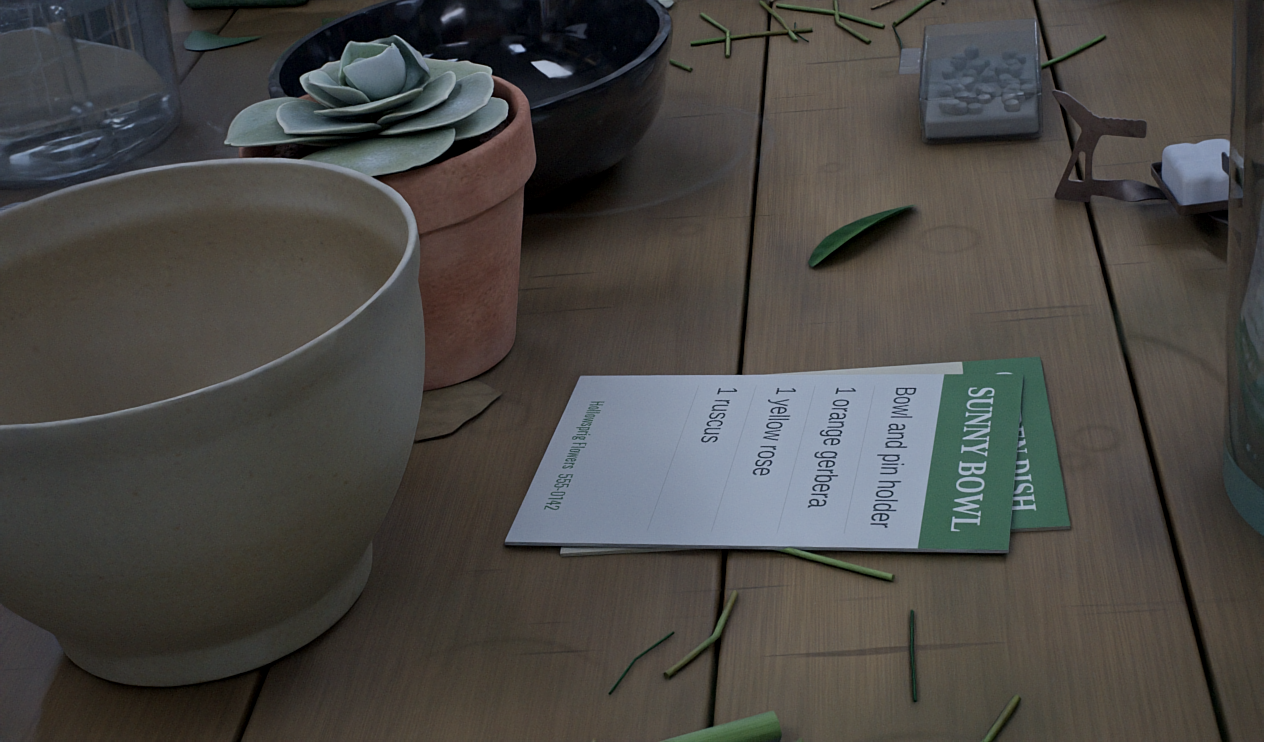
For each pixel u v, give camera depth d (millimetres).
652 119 818
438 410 684
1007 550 570
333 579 561
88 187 618
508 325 705
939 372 664
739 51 954
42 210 614
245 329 637
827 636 549
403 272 534
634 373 692
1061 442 620
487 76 669
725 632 557
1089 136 752
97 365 631
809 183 812
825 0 1002
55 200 615
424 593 591
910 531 583
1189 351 659
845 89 895
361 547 563
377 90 660
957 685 524
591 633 564
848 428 637
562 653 557
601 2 880
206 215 626
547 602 579
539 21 899
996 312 698
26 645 593
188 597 524
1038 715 510
